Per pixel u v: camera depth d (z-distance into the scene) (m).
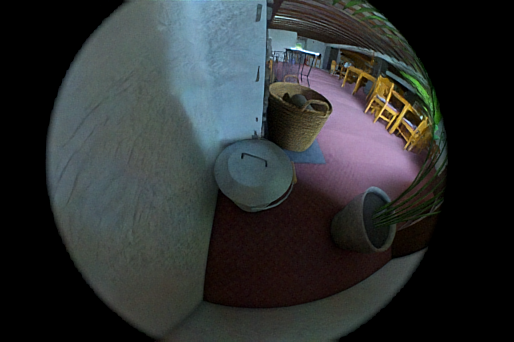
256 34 0.235
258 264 0.407
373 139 0.944
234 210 0.579
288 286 0.322
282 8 1.326
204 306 0.230
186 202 0.309
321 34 2.788
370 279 0.178
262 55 0.296
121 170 0.111
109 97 0.071
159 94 0.172
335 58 4.659
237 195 0.343
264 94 0.428
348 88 2.662
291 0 0.803
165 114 0.203
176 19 0.112
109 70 0.053
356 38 1.417
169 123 0.221
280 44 4.724
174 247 0.220
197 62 0.277
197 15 0.159
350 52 3.312
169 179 0.236
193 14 0.147
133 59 0.083
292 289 0.308
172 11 0.083
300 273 0.357
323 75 3.524
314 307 0.188
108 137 0.085
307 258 0.400
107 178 0.085
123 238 0.092
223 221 0.543
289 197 0.612
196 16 0.160
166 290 0.131
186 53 0.210
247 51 0.287
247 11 0.166
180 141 0.275
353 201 0.364
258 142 0.469
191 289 0.232
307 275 0.343
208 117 0.447
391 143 0.926
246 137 0.619
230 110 0.493
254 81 0.380
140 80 0.116
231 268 0.396
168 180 0.232
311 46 4.975
